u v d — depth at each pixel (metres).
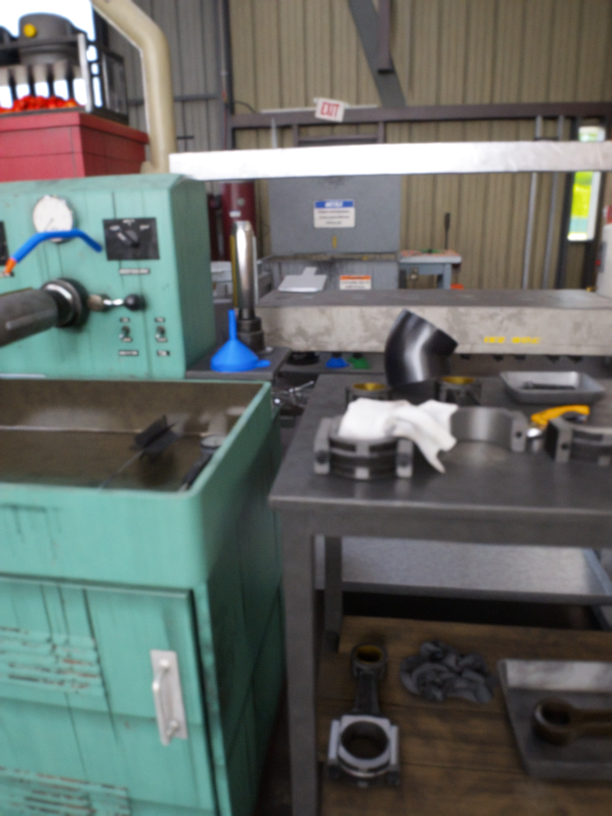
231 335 1.076
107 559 0.662
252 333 1.165
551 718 1.041
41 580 0.789
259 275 2.697
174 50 6.546
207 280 1.185
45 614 0.803
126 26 2.205
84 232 0.950
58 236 0.899
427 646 1.210
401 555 1.830
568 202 6.299
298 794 0.852
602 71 5.986
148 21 2.208
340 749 0.946
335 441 0.707
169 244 0.991
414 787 0.925
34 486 0.652
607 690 1.095
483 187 6.562
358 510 0.659
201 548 0.655
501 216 6.641
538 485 0.679
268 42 6.380
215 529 0.702
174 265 1.004
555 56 6.008
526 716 1.048
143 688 0.823
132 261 1.011
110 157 2.118
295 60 6.403
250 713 1.057
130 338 1.059
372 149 1.206
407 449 0.696
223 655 0.860
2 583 0.796
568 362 4.644
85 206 0.990
